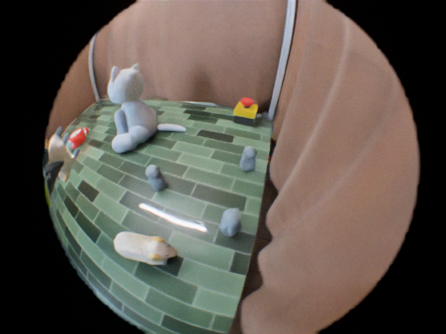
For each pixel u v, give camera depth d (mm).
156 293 164
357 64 57
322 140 111
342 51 95
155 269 194
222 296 177
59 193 235
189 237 242
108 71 553
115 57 467
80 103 549
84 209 237
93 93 635
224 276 201
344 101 80
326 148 108
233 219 213
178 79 526
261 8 273
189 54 445
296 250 102
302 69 181
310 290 74
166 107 563
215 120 501
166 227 249
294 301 78
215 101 589
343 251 54
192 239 240
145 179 318
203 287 185
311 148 130
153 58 488
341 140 92
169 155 376
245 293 669
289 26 283
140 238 178
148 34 397
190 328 126
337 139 96
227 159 378
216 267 210
